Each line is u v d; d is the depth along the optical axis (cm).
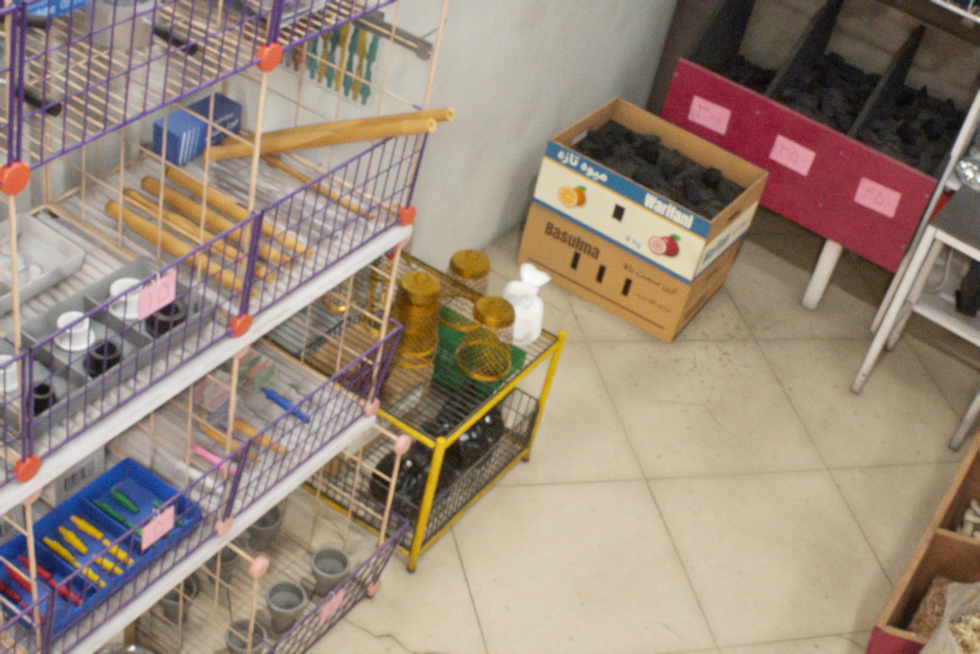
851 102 317.7
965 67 317.1
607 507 264.5
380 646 227.7
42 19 129.7
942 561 225.4
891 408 306.8
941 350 329.3
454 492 259.9
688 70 315.2
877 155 297.8
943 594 222.2
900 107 316.5
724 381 302.8
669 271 299.6
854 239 311.2
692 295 305.0
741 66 344.7
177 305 158.5
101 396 143.3
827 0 329.5
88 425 144.1
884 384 313.5
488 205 314.5
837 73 316.9
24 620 164.0
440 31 169.1
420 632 231.7
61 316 153.0
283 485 196.7
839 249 319.5
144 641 218.6
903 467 290.9
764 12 340.9
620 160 309.4
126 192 176.3
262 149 179.9
